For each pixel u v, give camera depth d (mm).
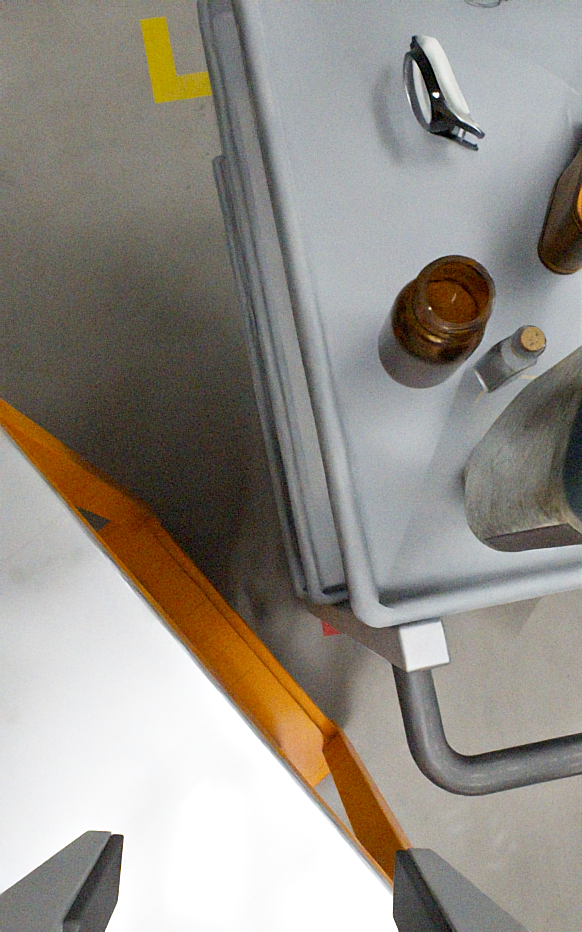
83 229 1332
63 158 1347
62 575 398
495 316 452
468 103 469
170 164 1355
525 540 304
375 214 457
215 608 1109
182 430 1293
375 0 475
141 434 1289
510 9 479
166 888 380
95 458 1281
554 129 470
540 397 306
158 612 408
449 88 426
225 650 1102
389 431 440
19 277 1315
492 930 95
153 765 387
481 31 476
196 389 1304
